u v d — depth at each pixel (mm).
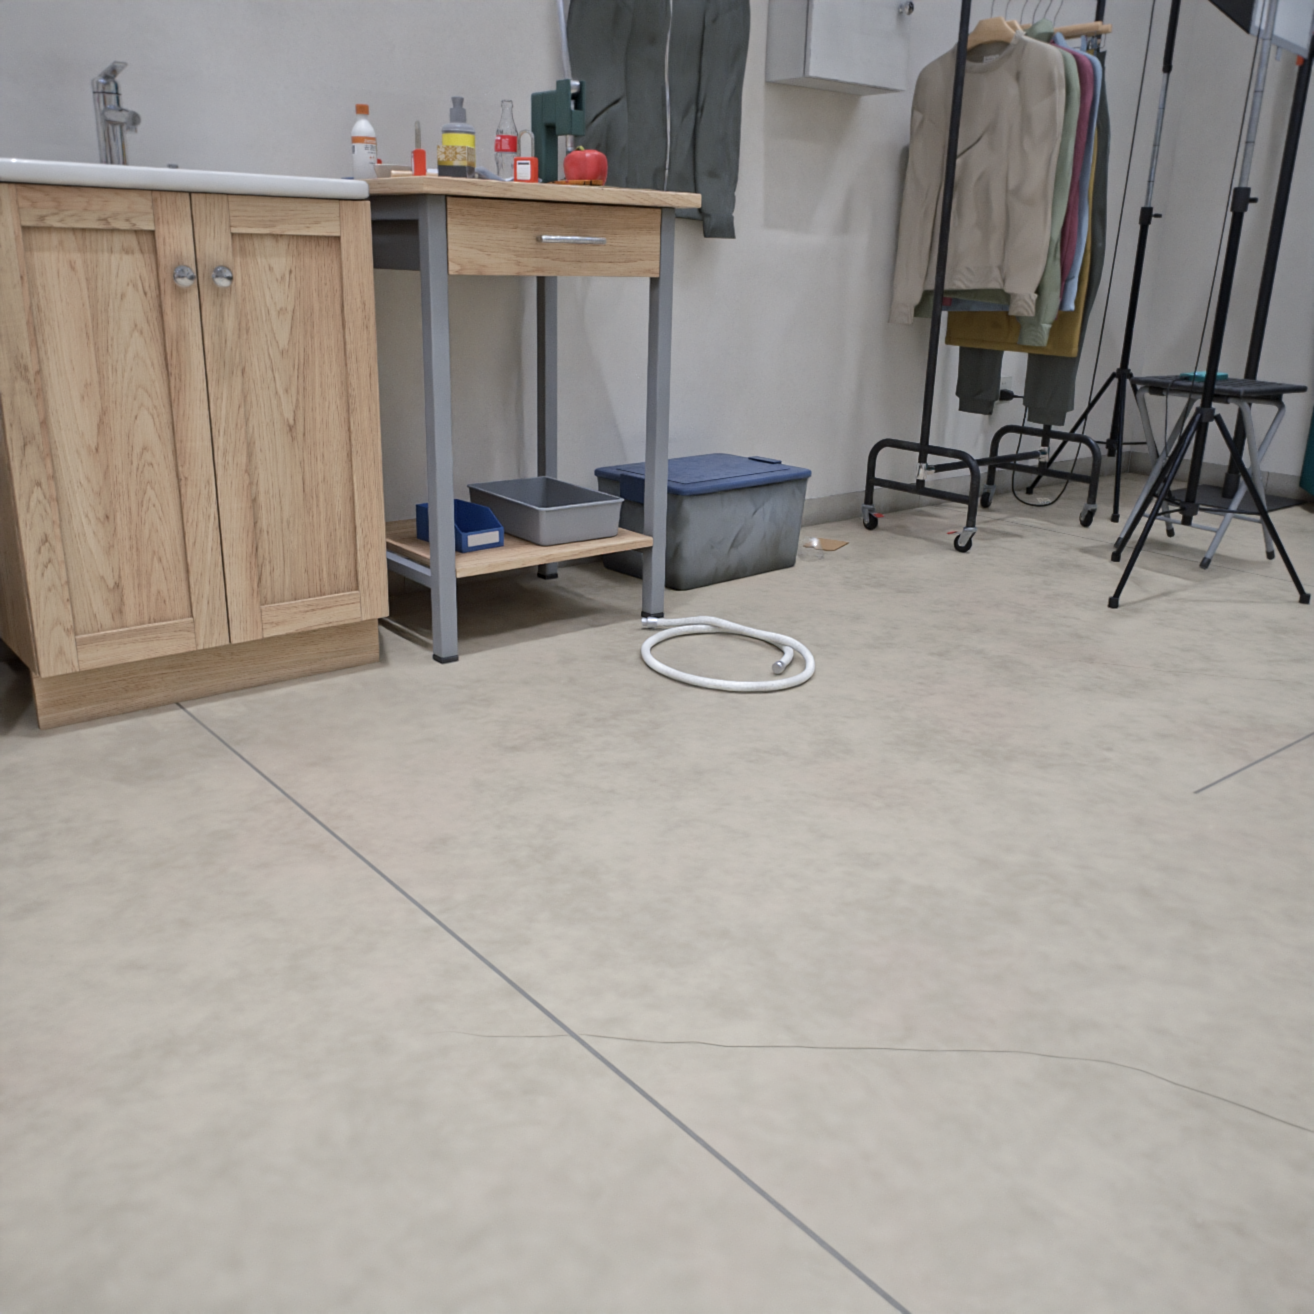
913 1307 901
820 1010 1253
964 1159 1051
